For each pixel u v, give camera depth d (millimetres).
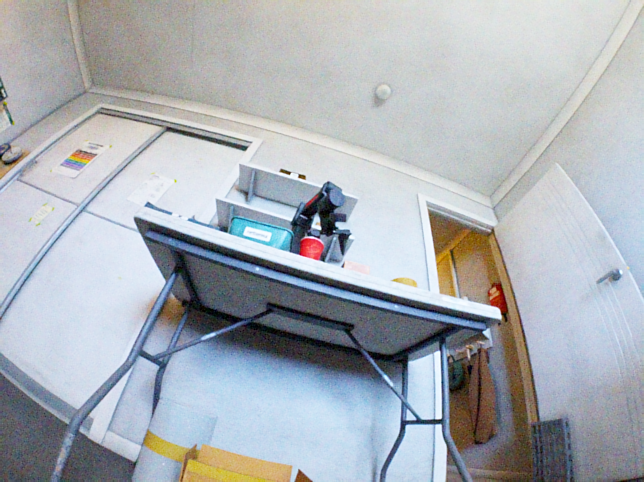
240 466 506
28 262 937
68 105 1820
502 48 1360
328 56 1692
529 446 1079
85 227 1218
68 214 1191
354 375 1074
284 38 1631
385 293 658
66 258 1070
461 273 2587
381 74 1724
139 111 1938
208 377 921
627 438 503
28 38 1113
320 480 758
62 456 254
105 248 1185
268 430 848
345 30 1531
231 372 960
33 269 958
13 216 1041
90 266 1096
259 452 785
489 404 1462
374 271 1482
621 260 883
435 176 2287
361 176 2059
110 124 1799
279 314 871
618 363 731
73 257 1088
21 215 1067
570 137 1474
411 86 1744
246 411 876
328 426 907
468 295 2355
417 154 2171
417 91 1762
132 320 1014
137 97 2087
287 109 2074
